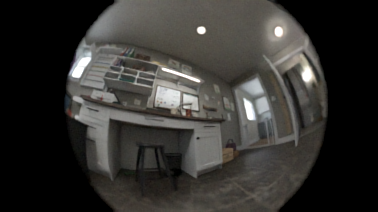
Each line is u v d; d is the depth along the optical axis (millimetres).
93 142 294
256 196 226
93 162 204
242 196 292
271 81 1677
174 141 1250
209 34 1390
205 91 2090
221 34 1366
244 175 617
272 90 1662
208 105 1978
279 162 515
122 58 902
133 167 735
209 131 1087
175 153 1112
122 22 628
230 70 2468
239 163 1049
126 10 407
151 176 689
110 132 503
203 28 1244
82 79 408
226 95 2622
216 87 2439
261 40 1259
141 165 435
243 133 2264
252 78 2240
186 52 1845
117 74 815
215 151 1037
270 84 1717
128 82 882
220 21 1066
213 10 842
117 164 531
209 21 1091
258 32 1081
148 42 1387
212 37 1459
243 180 521
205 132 1046
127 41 1145
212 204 285
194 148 907
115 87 901
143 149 514
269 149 1211
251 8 570
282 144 1088
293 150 532
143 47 1461
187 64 2082
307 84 1003
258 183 370
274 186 215
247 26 1036
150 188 432
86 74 484
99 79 731
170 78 1608
